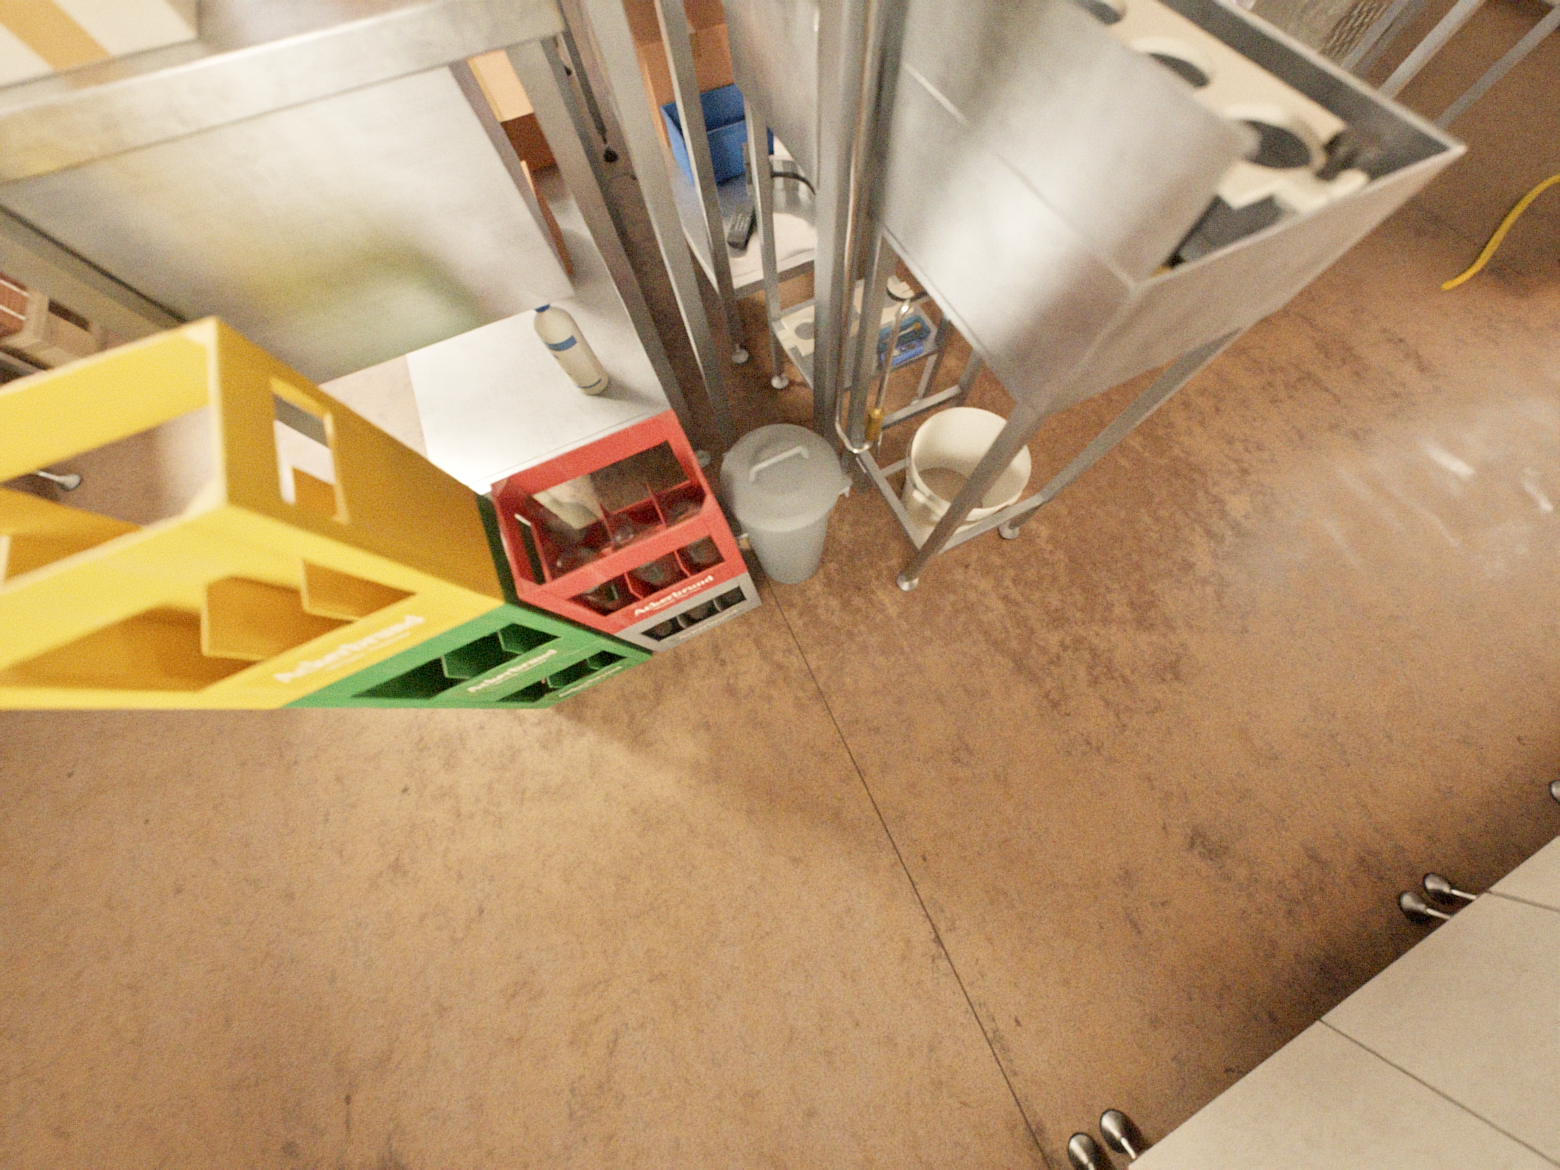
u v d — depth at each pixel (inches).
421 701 27.22
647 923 35.99
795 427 31.89
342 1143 31.92
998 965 34.65
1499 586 44.00
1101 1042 33.00
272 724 41.77
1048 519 47.35
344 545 14.41
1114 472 49.11
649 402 41.88
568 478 26.59
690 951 35.32
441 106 20.07
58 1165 31.81
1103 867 36.70
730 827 38.19
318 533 13.73
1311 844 36.97
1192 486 48.35
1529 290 56.85
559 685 38.11
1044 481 48.90
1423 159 15.37
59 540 16.09
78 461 52.21
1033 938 35.18
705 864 37.30
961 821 38.01
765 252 38.05
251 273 21.89
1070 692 41.39
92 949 36.11
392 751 40.77
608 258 27.19
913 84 17.04
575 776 39.77
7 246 17.11
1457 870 36.17
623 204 65.79
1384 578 44.49
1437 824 37.28
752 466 28.43
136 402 14.44
